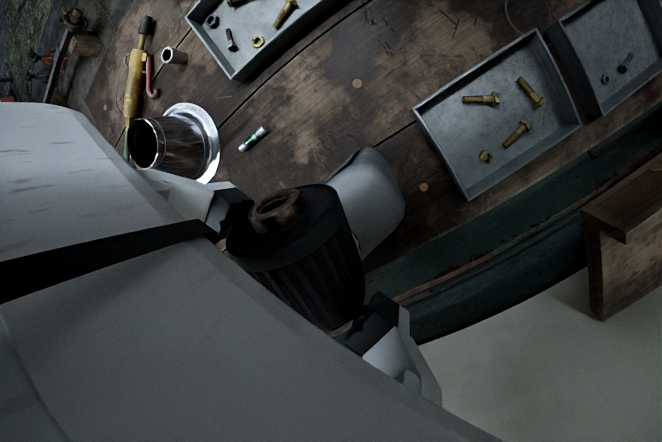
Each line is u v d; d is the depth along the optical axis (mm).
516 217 259
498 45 221
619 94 175
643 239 66
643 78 147
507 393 104
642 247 68
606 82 180
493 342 140
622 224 60
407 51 257
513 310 148
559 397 80
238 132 353
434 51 248
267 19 271
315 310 78
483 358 136
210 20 280
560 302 122
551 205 225
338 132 322
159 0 279
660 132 139
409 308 283
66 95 1443
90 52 1149
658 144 135
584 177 209
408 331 71
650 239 65
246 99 331
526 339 123
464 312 220
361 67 279
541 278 181
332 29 265
